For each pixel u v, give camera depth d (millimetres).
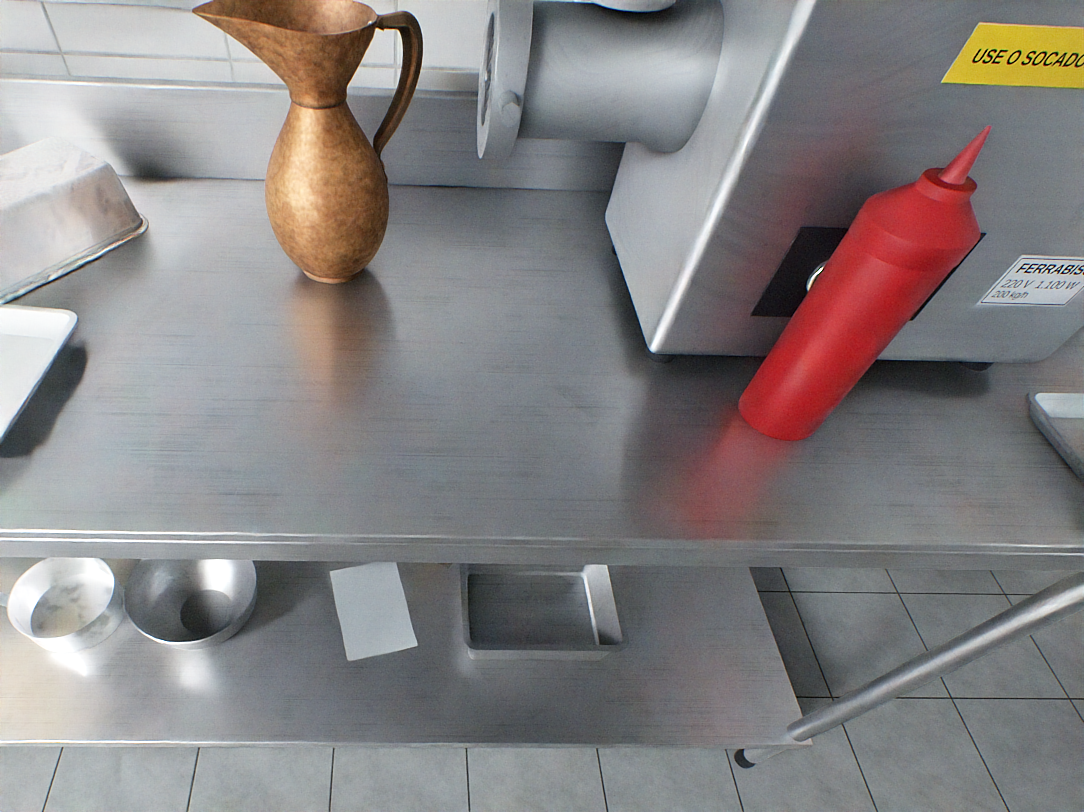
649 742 1118
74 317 586
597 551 506
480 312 650
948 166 393
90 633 1144
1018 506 526
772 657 1221
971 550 509
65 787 1230
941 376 619
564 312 655
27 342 592
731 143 438
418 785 1256
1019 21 370
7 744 1089
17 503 490
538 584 1294
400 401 571
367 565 1307
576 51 457
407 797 1242
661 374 605
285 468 521
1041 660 1465
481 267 696
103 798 1221
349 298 655
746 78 420
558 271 697
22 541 488
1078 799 1288
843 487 531
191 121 728
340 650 1196
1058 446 557
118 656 1173
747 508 514
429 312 647
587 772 1283
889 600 1544
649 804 1252
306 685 1154
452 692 1157
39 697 1123
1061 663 1463
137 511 490
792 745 1127
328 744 1102
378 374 590
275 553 506
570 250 722
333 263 625
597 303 666
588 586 1291
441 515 499
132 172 776
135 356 592
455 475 523
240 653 1185
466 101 712
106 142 747
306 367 592
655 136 506
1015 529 512
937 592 1562
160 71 700
